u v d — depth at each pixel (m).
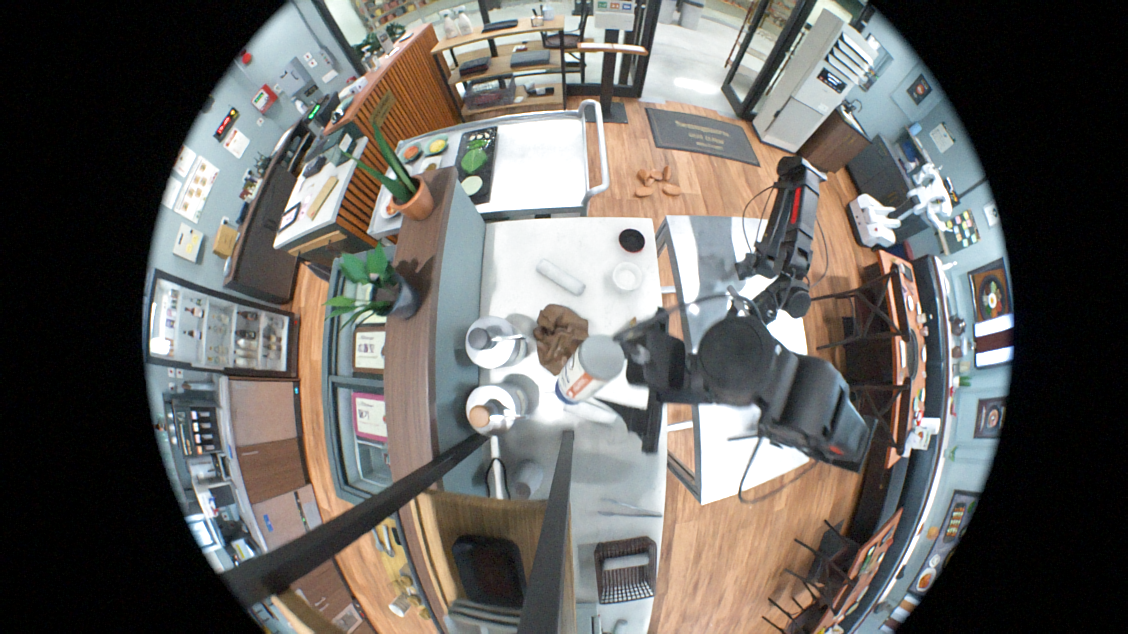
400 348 0.408
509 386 0.562
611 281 0.683
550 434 0.629
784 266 0.441
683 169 1.751
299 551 0.072
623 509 0.598
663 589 1.297
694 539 1.367
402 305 0.363
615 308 0.673
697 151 1.777
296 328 1.521
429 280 0.426
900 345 0.798
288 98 0.691
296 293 1.625
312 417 1.465
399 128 1.028
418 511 0.285
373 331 0.817
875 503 1.017
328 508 1.337
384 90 0.767
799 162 0.367
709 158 1.777
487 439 0.599
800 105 1.184
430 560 0.271
